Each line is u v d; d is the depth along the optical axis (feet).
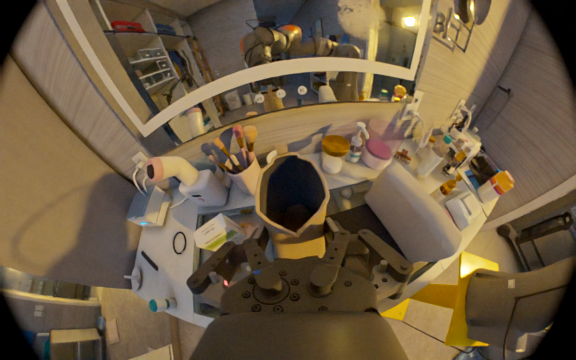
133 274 0.677
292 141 1.226
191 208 1.210
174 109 0.628
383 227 0.787
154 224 1.013
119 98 0.354
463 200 0.506
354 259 0.713
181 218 1.148
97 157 0.564
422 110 0.915
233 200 1.190
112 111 0.430
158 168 0.533
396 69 0.536
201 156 1.169
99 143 0.528
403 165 1.080
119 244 0.701
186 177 0.802
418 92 0.717
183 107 0.643
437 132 1.211
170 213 1.214
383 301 0.472
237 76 0.590
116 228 0.729
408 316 1.137
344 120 1.077
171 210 1.239
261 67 0.573
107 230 0.592
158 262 0.832
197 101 0.646
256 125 1.027
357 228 0.840
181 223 1.109
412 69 0.496
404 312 1.238
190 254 0.894
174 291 0.657
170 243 0.971
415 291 0.417
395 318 1.239
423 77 0.589
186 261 0.851
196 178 0.884
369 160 1.101
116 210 0.793
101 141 0.532
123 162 0.869
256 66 0.563
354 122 1.099
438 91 0.654
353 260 0.710
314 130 1.149
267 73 0.610
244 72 0.579
